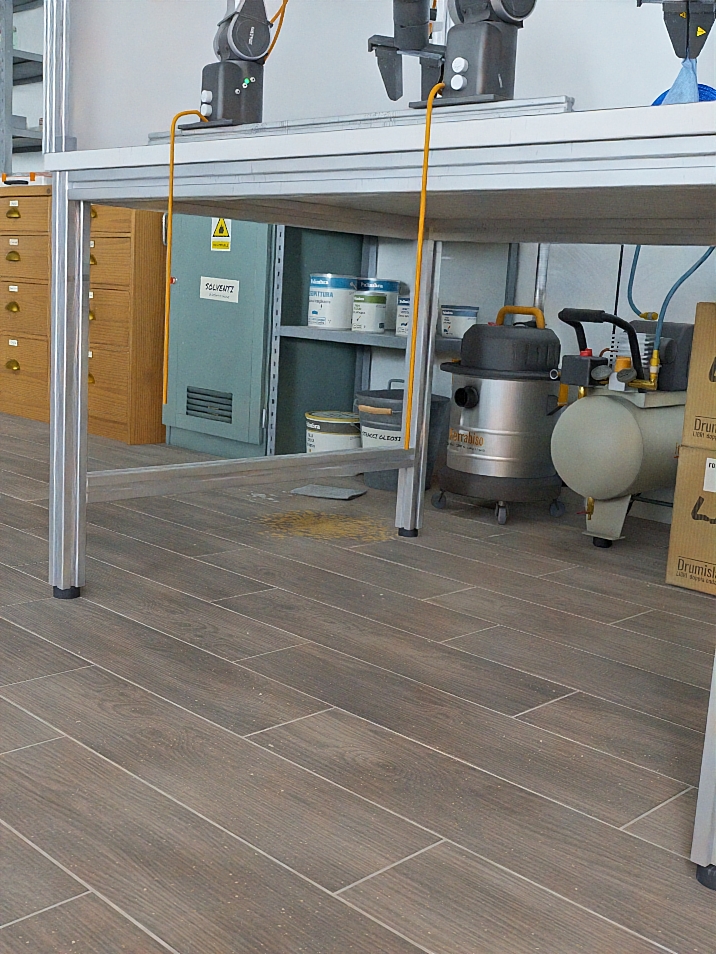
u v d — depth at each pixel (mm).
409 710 1579
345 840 1196
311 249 3571
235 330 3589
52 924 1011
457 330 3309
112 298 3871
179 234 3753
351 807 1273
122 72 1982
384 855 1169
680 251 2960
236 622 1937
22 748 1380
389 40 1796
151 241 3802
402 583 2261
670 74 2166
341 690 1641
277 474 2334
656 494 3068
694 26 1575
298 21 2250
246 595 2108
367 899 1083
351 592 2172
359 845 1187
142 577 2190
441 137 1291
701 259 2604
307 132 1463
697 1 1548
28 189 4167
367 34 2391
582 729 1546
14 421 4305
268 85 2222
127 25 1974
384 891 1100
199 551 2426
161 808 1243
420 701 1616
